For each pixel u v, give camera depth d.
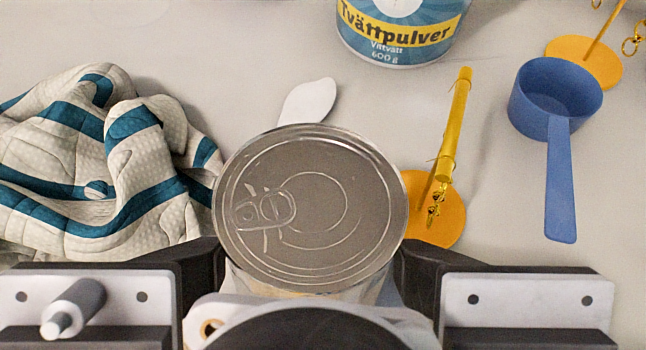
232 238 0.181
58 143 0.275
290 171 0.199
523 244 0.307
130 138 0.272
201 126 0.346
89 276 0.121
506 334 0.123
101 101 0.308
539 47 0.408
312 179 0.198
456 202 0.315
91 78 0.299
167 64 0.378
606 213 0.323
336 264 0.178
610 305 0.126
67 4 0.409
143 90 0.362
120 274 0.122
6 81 0.361
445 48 0.383
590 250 0.307
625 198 0.330
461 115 0.236
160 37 0.393
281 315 0.092
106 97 0.308
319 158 0.204
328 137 0.209
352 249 0.182
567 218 0.280
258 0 0.424
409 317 0.107
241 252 0.178
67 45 0.383
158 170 0.283
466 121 0.360
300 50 0.393
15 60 0.372
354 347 0.083
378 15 0.345
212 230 0.300
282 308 0.095
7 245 0.274
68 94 0.275
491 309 0.125
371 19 0.351
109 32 0.394
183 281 0.169
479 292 0.124
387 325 0.098
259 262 0.177
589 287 0.125
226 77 0.373
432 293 0.172
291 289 0.171
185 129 0.314
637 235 0.315
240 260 0.176
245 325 0.093
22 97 0.318
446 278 0.125
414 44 0.361
